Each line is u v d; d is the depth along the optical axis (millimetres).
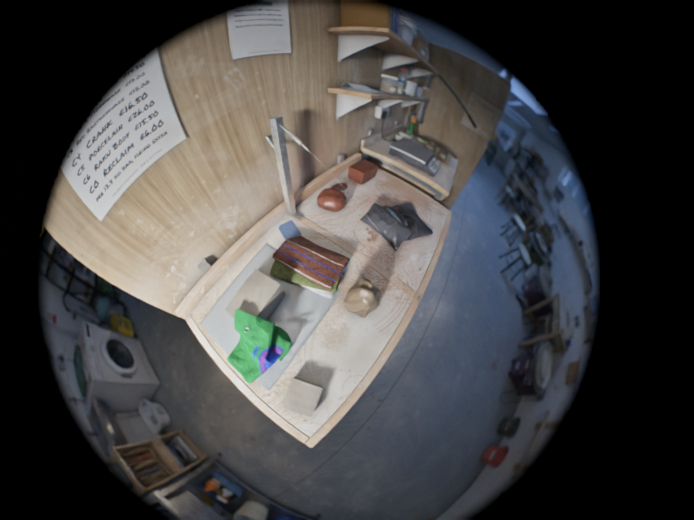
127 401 636
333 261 607
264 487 721
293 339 551
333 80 405
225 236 608
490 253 1635
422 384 1120
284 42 160
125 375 667
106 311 929
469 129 883
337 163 889
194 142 285
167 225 371
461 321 1312
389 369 1196
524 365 794
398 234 649
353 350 534
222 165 410
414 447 874
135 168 187
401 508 492
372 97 392
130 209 237
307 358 526
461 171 1360
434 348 1236
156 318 1343
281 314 584
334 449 935
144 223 298
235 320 481
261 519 338
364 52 305
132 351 940
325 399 471
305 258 614
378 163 984
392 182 874
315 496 693
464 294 1420
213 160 373
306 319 577
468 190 2198
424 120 1187
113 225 207
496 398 909
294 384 461
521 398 757
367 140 887
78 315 547
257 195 615
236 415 1039
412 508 453
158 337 1263
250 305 500
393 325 562
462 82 458
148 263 367
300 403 437
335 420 439
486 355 1141
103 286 1133
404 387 1126
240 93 262
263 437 972
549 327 713
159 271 419
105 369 485
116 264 257
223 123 307
